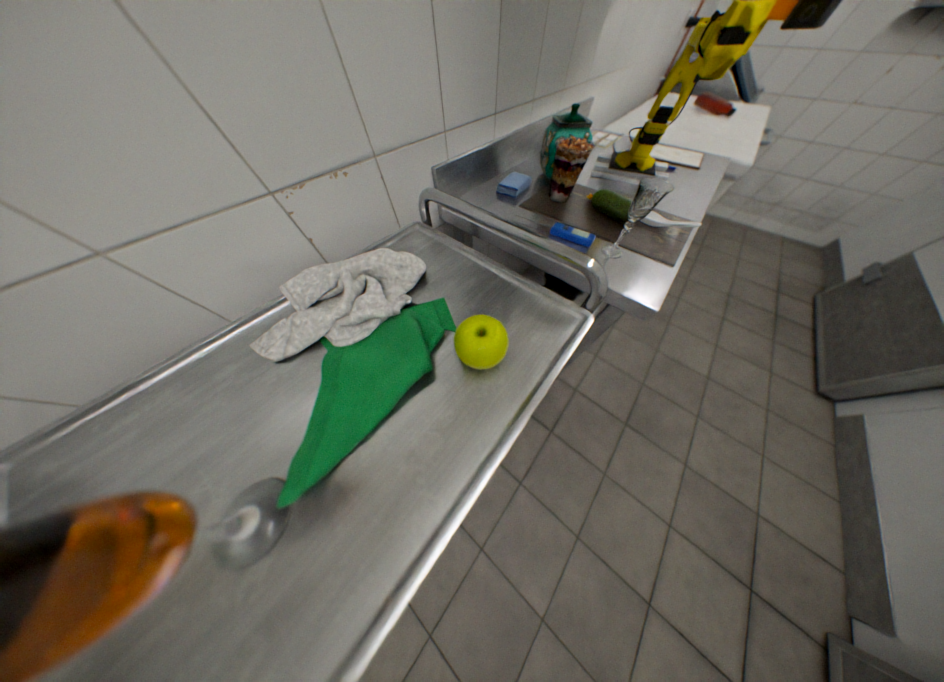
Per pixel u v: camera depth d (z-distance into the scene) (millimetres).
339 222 418
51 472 238
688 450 1022
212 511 220
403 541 208
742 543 846
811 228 1843
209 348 323
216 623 180
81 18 179
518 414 270
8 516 218
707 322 1433
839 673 656
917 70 1246
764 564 815
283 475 237
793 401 1149
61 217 217
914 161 1411
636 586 784
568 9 551
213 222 296
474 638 719
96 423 266
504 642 715
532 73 577
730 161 794
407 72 368
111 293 265
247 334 338
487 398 283
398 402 281
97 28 185
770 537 856
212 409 276
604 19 677
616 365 1262
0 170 187
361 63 319
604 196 519
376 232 489
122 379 313
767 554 829
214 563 200
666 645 712
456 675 680
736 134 931
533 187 630
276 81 271
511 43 483
